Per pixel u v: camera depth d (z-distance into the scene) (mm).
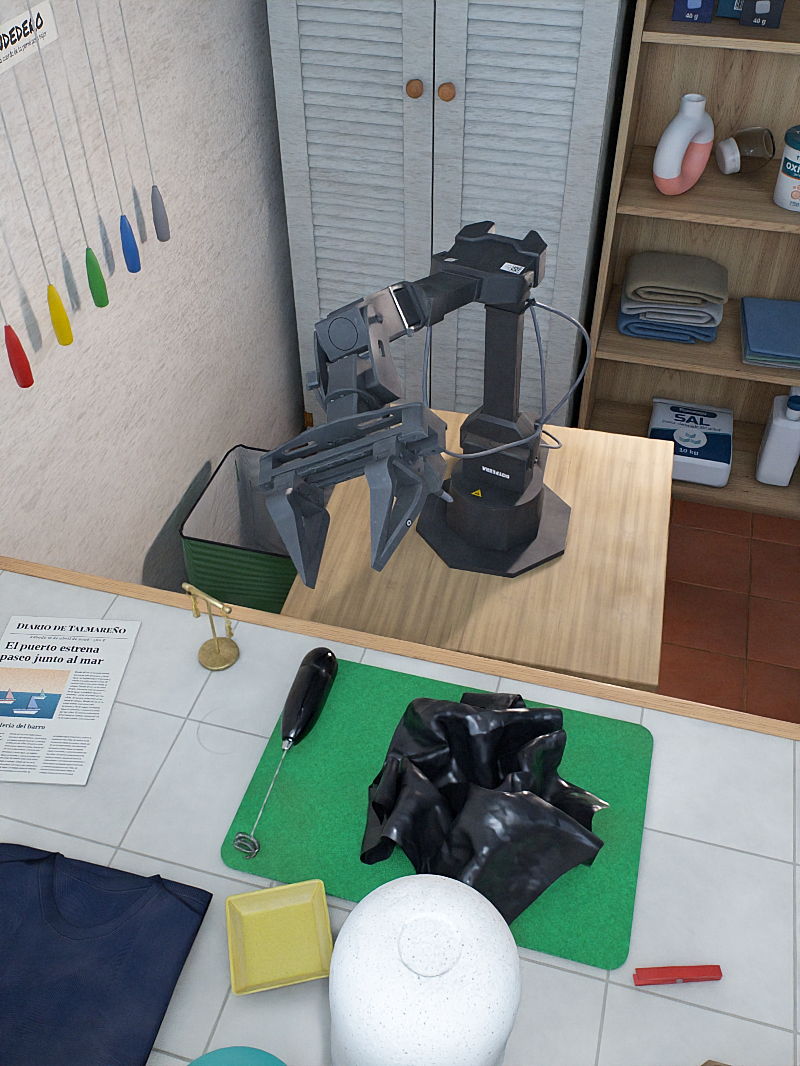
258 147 2095
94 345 1614
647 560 1331
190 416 2012
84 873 895
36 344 1461
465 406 2402
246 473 2153
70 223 1488
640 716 1022
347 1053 559
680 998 818
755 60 2123
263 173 2145
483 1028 526
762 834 924
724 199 2097
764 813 940
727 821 934
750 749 992
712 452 2492
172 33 1674
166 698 1044
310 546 744
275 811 942
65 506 1618
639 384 2734
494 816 839
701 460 2475
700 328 2324
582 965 838
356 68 1932
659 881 892
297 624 1114
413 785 879
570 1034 798
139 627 1115
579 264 2065
